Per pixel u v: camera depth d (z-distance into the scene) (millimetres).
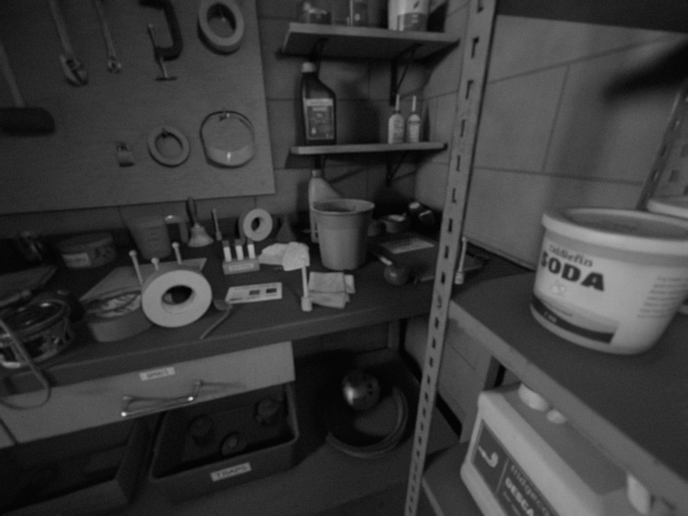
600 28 513
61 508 761
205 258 814
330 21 783
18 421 468
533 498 366
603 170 538
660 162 445
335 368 1323
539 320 328
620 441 207
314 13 752
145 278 701
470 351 979
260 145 951
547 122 628
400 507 973
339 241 675
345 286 626
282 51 876
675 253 223
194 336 485
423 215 951
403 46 851
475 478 485
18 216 861
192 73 830
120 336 482
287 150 998
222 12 780
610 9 287
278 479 891
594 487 311
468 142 312
